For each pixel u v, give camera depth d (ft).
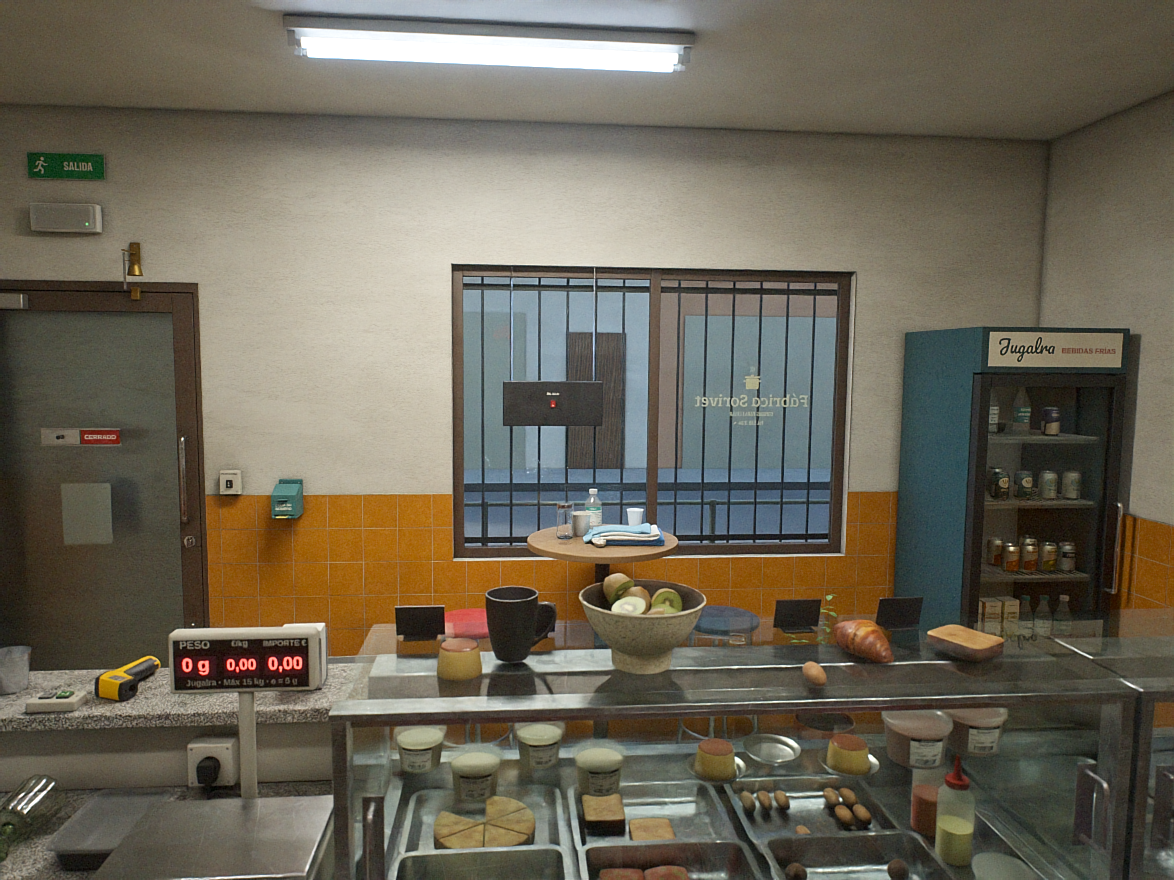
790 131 11.552
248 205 10.997
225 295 11.078
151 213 10.896
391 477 11.508
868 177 11.722
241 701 4.471
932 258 11.919
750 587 12.112
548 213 11.364
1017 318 12.121
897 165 11.744
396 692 4.300
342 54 8.136
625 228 11.479
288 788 5.290
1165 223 9.815
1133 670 4.675
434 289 11.320
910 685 4.188
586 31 8.039
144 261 10.944
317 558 11.496
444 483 11.583
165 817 4.306
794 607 4.933
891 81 9.490
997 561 11.068
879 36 8.199
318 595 11.547
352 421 11.387
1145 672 4.683
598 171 11.372
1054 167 11.815
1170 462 9.739
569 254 11.442
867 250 11.821
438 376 11.436
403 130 11.087
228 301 11.089
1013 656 4.649
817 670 4.093
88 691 5.416
